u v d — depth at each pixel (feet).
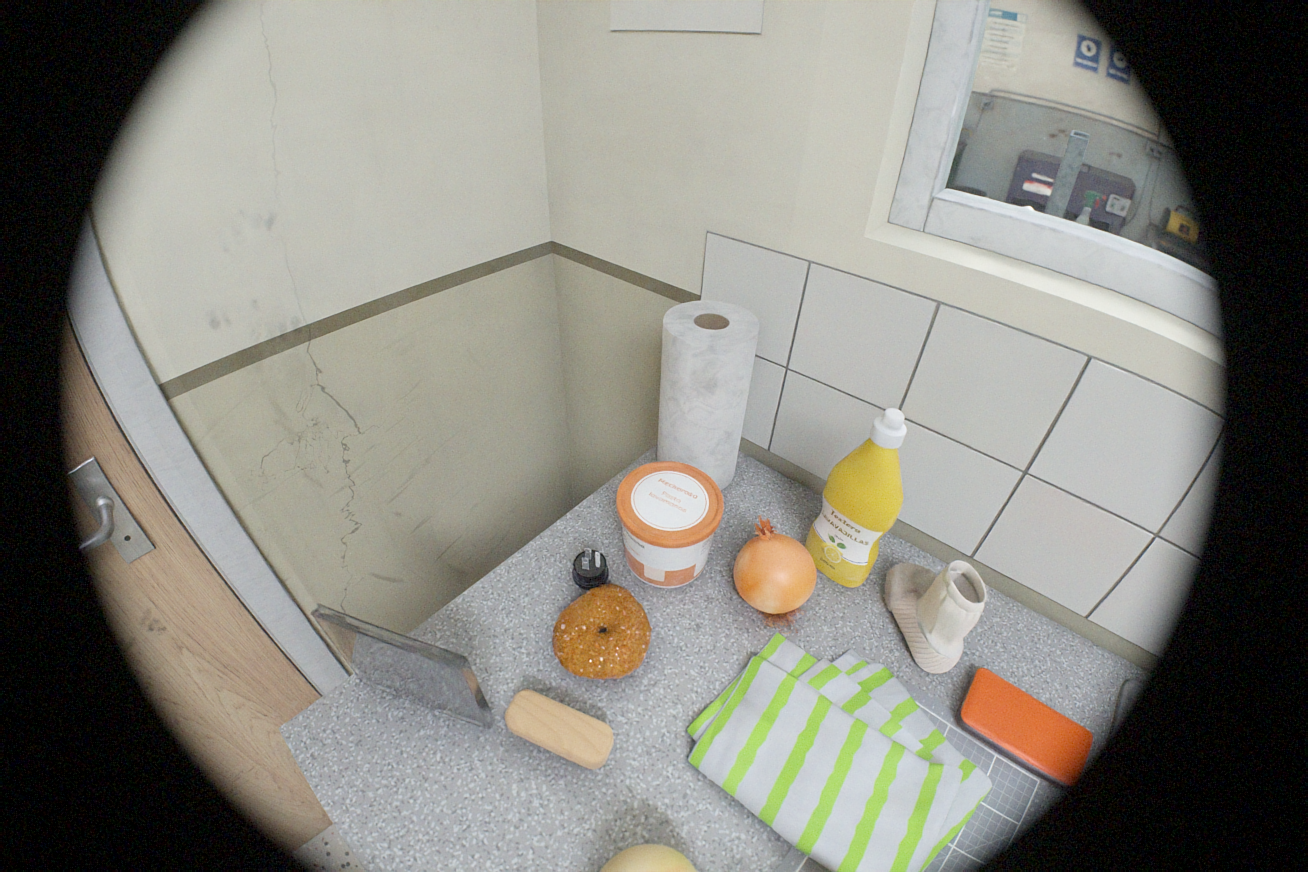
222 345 1.730
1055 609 1.691
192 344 1.646
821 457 2.143
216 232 1.576
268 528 2.136
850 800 1.208
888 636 1.668
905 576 1.739
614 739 1.404
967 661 1.580
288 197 1.715
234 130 1.491
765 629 1.697
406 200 2.068
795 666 1.576
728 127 1.796
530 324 2.888
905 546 1.982
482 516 3.228
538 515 3.690
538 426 3.295
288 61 1.524
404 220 2.097
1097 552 1.500
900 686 1.506
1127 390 1.276
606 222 2.418
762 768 1.285
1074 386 1.383
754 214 1.882
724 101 1.761
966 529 1.815
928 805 1.149
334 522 2.401
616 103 2.075
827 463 2.135
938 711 1.441
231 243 1.628
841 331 1.835
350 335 2.115
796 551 1.654
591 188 2.387
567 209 2.564
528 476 3.423
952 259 1.513
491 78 2.118
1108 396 1.320
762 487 2.240
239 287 1.704
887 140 1.477
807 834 1.146
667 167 2.050
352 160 1.835
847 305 1.776
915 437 1.811
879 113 1.446
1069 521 1.534
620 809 1.252
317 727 1.366
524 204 2.531
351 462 2.354
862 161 1.544
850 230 1.668
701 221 2.054
